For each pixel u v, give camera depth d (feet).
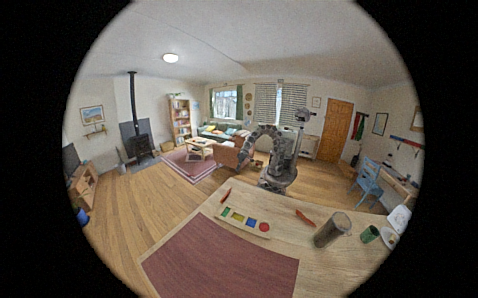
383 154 3.586
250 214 1.710
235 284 0.616
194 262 0.817
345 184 5.294
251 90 10.658
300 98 8.317
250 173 7.139
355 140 6.764
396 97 2.204
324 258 0.759
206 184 5.760
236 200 2.082
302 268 0.725
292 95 8.535
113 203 2.606
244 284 0.620
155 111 8.344
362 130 5.856
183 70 7.276
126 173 5.089
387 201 2.361
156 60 4.358
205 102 14.408
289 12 1.694
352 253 0.631
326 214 1.526
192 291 0.451
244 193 2.298
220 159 7.150
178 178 5.923
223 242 1.191
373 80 3.291
